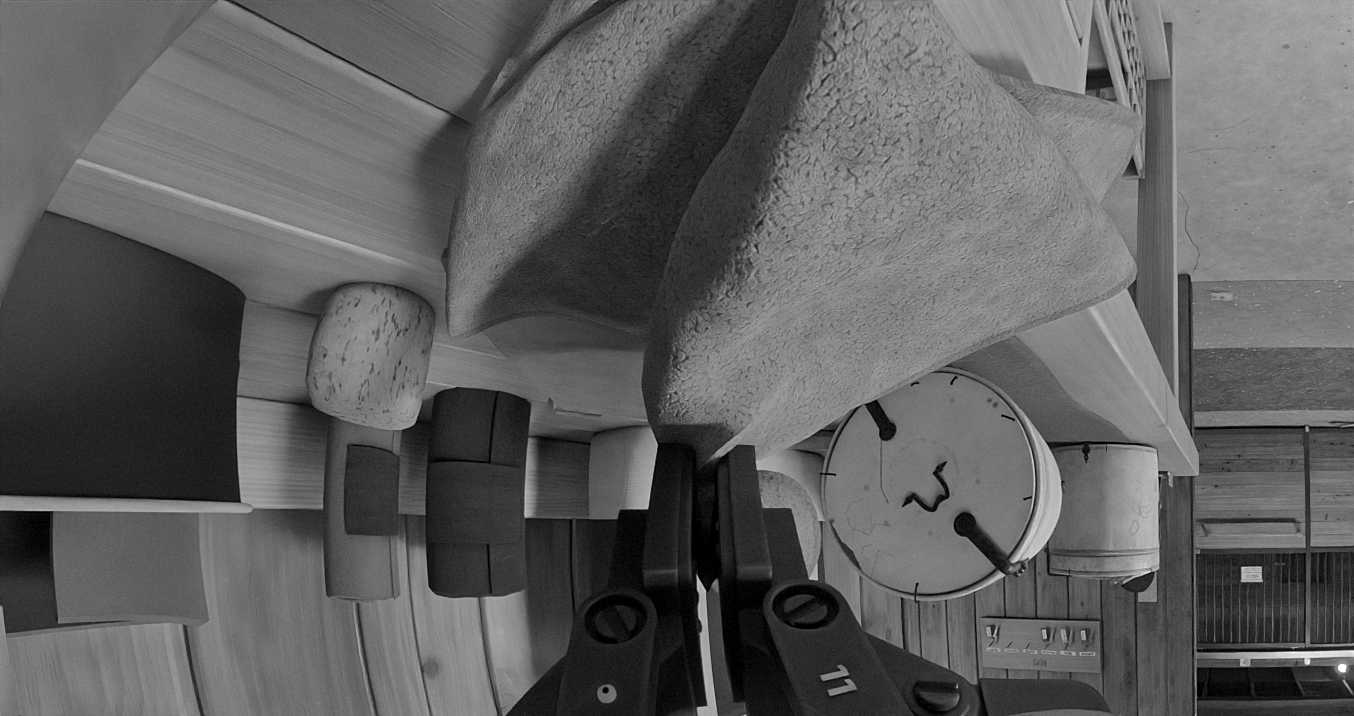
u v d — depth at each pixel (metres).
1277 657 5.576
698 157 0.057
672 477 0.071
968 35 0.081
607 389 0.144
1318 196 1.523
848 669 0.062
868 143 0.056
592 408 0.168
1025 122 0.077
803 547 0.119
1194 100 1.114
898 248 0.078
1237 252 1.918
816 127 0.050
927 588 0.246
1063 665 2.108
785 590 0.068
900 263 0.083
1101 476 0.515
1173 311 0.854
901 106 0.056
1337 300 2.347
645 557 0.056
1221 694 7.460
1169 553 2.084
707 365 0.069
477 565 0.145
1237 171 1.410
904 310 0.102
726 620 0.067
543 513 0.296
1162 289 0.856
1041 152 0.084
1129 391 0.323
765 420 0.092
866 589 0.872
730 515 0.073
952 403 0.248
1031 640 2.120
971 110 0.064
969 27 0.080
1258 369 3.528
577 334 0.092
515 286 0.051
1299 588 9.188
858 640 0.067
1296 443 5.611
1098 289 0.137
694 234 0.055
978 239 0.090
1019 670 2.140
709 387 0.073
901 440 0.247
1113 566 0.516
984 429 0.248
